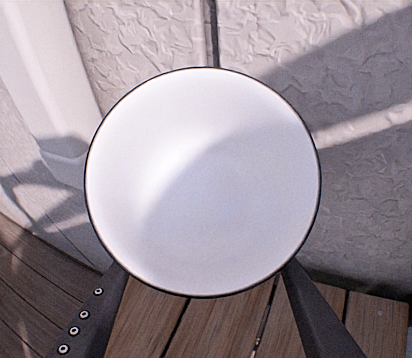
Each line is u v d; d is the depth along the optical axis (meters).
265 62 0.160
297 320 0.070
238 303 0.276
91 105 0.237
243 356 0.235
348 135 0.173
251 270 0.081
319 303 0.067
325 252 0.291
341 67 0.141
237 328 0.257
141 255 0.086
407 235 0.216
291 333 0.247
